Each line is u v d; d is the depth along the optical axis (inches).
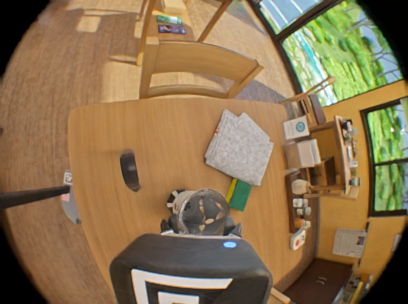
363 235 40.45
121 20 39.75
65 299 18.12
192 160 14.98
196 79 50.16
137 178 6.11
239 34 67.22
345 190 39.69
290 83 80.81
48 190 15.76
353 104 50.03
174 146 14.38
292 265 20.43
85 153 10.70
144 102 13.62
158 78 44.12
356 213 51.58
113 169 11.69
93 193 10.59
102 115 11.73
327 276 50.21
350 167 45.56
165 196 13.35
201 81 50.93
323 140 71.33
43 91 26.43
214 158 14.97
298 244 19.65
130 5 41.77
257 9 85.08
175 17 36.27
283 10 66.14
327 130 67.97
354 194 43.80
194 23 54.68
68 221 27.30
